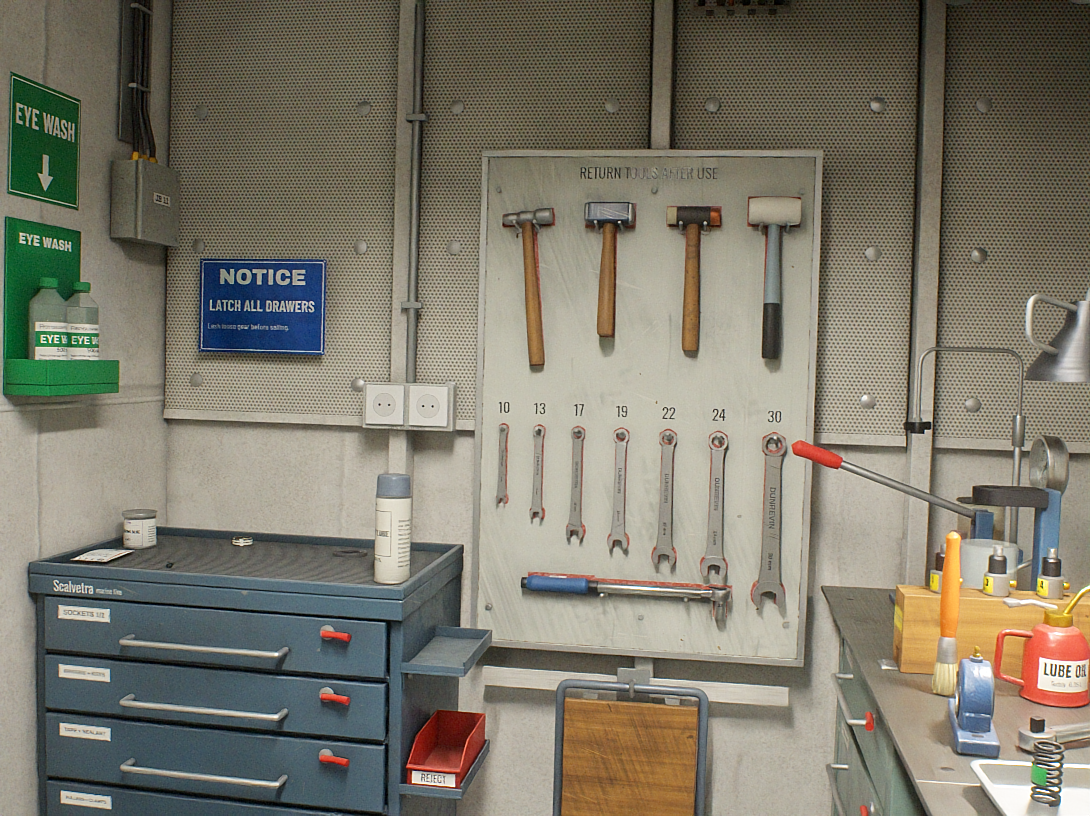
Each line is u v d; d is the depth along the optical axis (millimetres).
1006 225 2117
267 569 2026
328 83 2326
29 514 1945
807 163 2102
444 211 2296
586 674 2244
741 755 2270
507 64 2263
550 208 2158
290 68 2339
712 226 2135
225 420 2392
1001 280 2122
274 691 1866
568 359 2192
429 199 2300
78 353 1979
